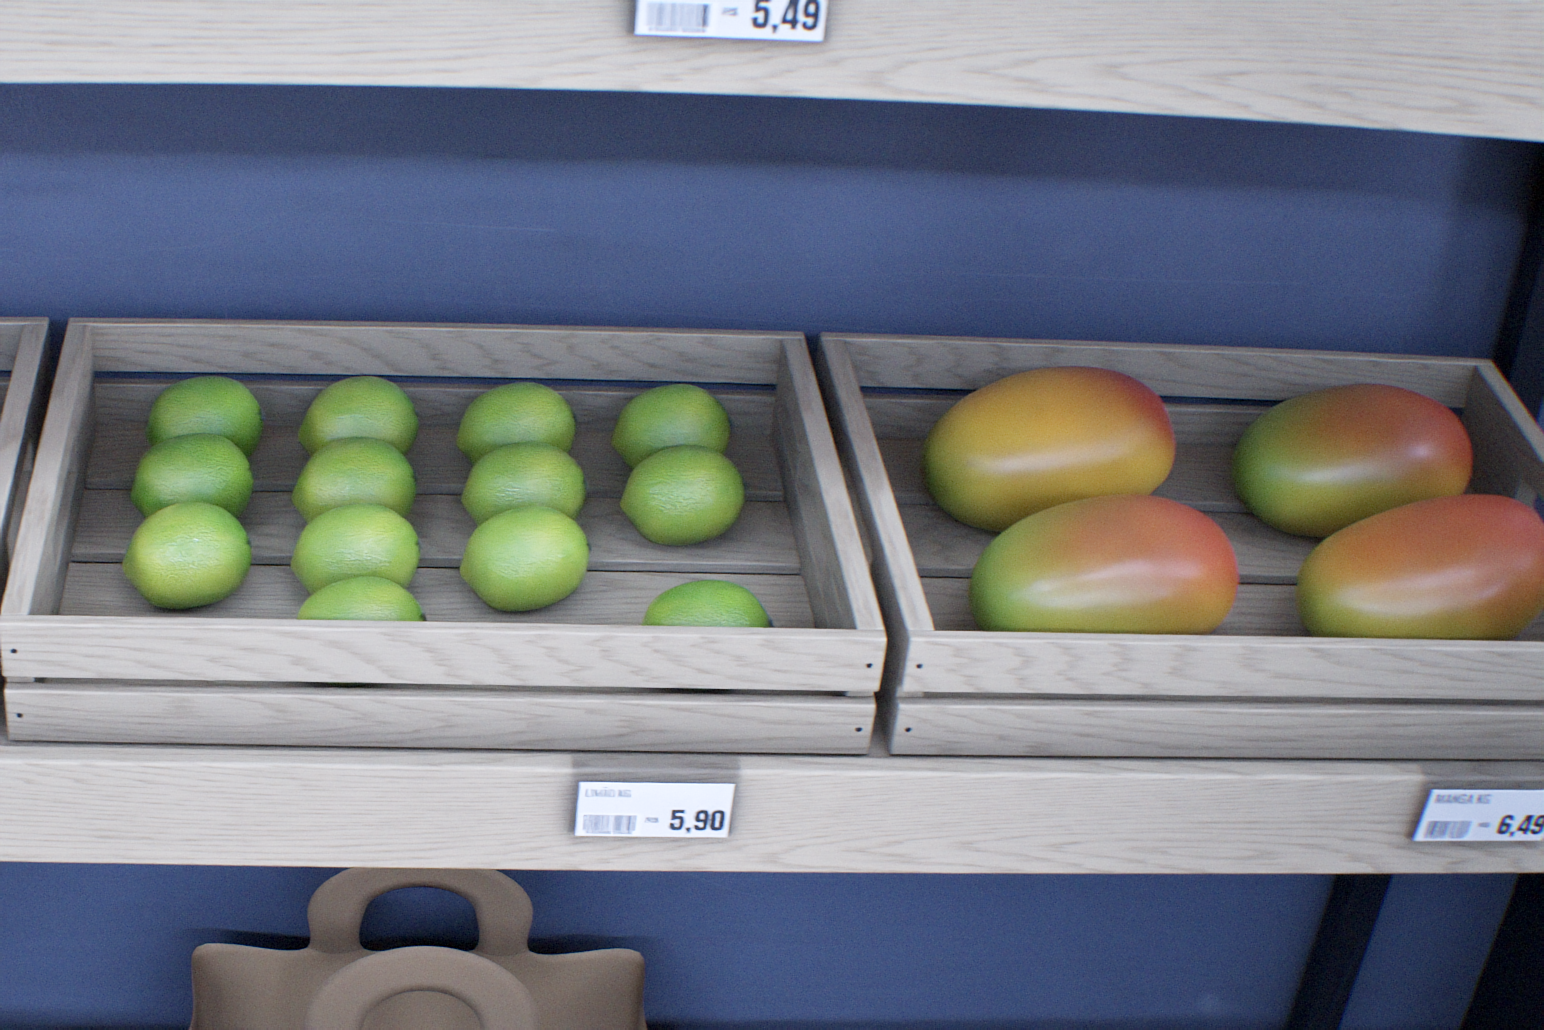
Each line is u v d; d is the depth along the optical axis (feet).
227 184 3.988
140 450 4.076
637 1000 4.800
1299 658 3.378
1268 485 3.848
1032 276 4.072
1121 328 4.128
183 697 3.431
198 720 3.455
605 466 4.057
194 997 4.628
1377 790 3.415
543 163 3.962
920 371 4.082
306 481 3.808
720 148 3.942
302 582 3.695
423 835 3.468
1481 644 3.375
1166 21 2.730
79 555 3.836
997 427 3.802
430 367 4.089
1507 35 2.721
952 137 3.922
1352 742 3.468
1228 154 3.927
